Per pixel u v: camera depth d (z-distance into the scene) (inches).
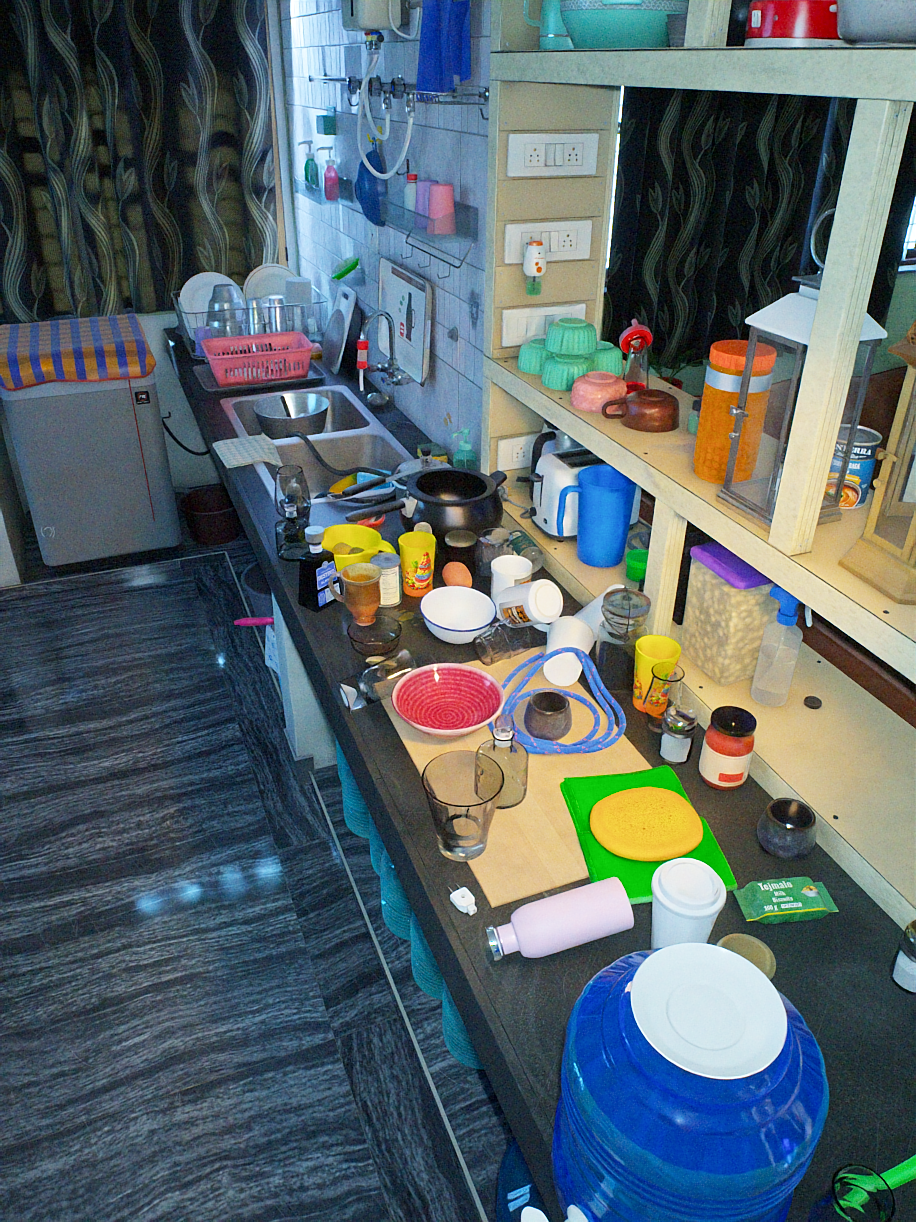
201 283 145.74
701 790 58.24
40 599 140.69
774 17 47.85
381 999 81.17
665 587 65.88
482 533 81.67
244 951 85.40
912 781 56.17
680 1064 29.76
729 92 169.09
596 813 54.60
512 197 78.79
